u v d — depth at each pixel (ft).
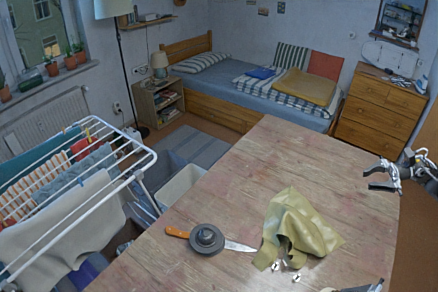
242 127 7.982
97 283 2.013
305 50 8.040
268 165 3.518
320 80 7.223
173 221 2.714
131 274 2.147
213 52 9.741
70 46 5.781
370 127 6.866
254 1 8.187
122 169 6.696
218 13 9.383
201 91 8.286
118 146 7.507
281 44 8.443
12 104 4.521
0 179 2.268
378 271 2.133
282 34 8.369
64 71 5.537
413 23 5.352
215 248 2.318
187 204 2.924
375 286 1.397
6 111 4.425
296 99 6.455
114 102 7.335
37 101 5.151
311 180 3.278
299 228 2.333
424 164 1.869
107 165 2.989
